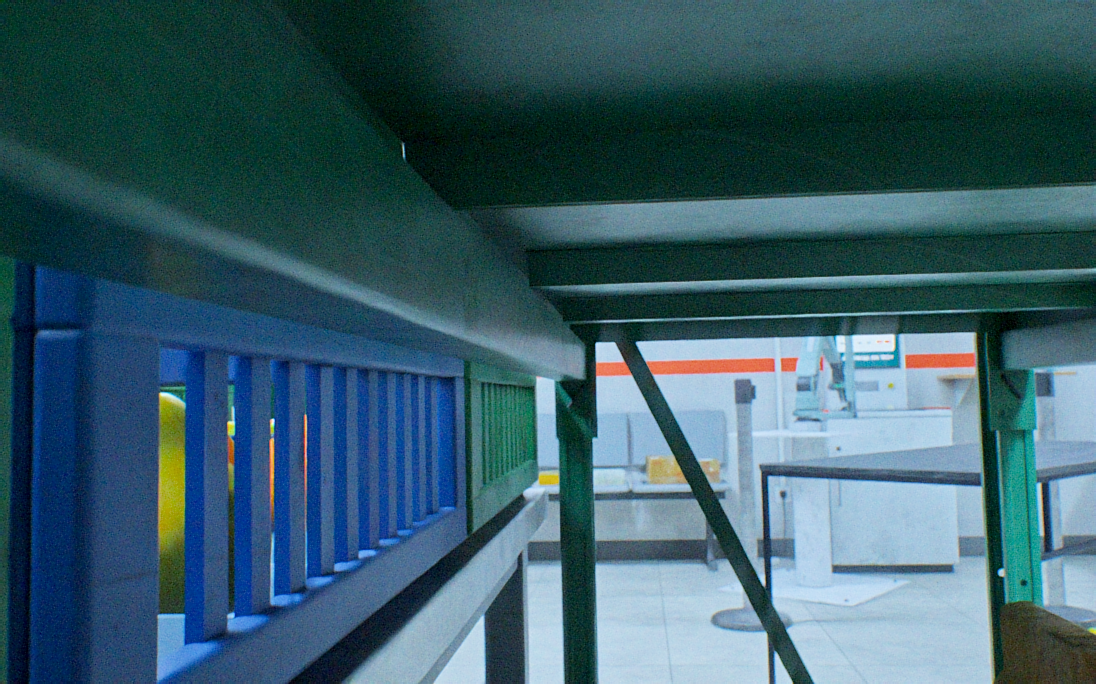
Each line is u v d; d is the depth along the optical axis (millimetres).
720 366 5613
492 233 444
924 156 274
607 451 5591
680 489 5172
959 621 3904
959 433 5478
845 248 495
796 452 4665
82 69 92
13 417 184
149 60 105
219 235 122
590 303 737
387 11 191
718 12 195
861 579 4763
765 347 5600
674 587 4739
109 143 96
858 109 263
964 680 3105
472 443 601
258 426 279
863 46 216
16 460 183
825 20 200
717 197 278
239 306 189
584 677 960
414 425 483
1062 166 270
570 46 212
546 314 560
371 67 222
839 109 263
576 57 219
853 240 483
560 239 464
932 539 4925
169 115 109
